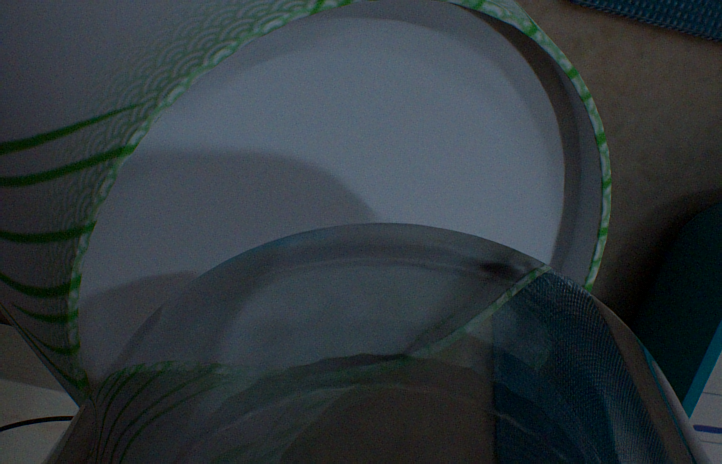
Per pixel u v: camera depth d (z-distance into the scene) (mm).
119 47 156
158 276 164
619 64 312
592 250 178
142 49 154
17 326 175
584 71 309
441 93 167
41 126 160
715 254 318
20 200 162
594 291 334
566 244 182
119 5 159
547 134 175
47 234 157
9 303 171
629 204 328
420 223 173
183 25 154
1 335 275
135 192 159
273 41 157
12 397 264
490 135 172
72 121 156
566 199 180
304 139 163
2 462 269
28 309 165
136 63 154
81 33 160
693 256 323
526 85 171
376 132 166
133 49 155
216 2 154
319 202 167
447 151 171
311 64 160
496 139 173
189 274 165
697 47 318
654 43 313
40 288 160
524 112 173
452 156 171
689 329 319
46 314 160
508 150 174
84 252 153
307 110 162
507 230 178
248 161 162
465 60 167
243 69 157
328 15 159
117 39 157
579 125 175
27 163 161
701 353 315
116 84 154
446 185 173
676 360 321
